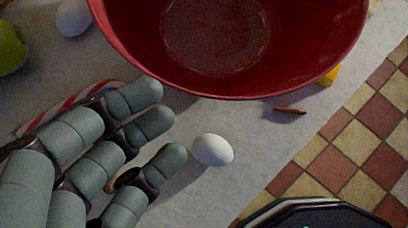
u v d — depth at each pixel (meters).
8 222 0.061
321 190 1.242
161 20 0.458
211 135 0.414
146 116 0.144
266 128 0.459
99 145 0.131
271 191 1.224
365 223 0.981
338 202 0.992
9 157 0.089
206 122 0.452
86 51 0.451
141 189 0.138
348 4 0.360
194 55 0.459
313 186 1.242
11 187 0.073
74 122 0.112
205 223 0.433
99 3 0.331
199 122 0.451
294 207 0.973
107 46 0.454
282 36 0.456
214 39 0.465
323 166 1.257
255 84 0.412
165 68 0.419
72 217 0.097
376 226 0.983
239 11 0.475
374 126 1.300
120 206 0.127
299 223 0.963
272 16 0.468
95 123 0.117
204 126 0.451
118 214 0.124
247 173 0.447
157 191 0.144
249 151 0.452
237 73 0.456
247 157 0.451
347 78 0.481
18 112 0.430
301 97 0.470
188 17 0.466
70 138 0.108
